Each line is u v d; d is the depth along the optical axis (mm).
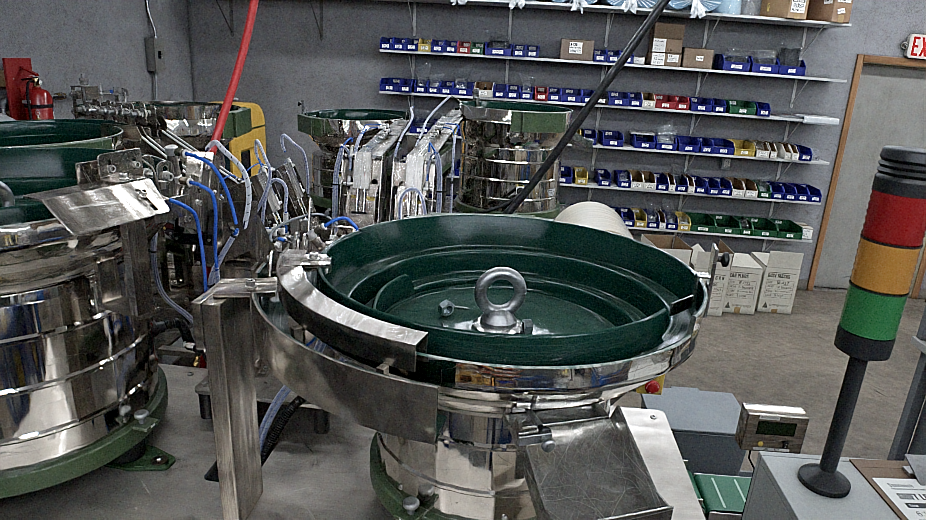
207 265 1222
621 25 5102
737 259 5073
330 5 5242
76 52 4021
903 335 4736
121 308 913
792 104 5171
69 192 768
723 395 2578
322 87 5460
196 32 5400
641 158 5421
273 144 5653
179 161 1030
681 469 1161
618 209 5504
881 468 898
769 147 5054
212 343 851
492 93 5072
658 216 5316
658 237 5182
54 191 769
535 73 5277
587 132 5377
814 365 4160
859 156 5346
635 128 5347
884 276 738
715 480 2182
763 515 898
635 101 4992
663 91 5234
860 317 766
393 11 5217
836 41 4993
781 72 4841
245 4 5294
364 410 659
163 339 1553
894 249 727
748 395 3726
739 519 2023
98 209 771
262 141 5231
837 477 848
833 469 847
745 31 5033
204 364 1462
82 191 776
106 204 785
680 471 1155
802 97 5150
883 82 5143
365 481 1082
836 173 5301
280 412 1273
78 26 4014
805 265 5586
